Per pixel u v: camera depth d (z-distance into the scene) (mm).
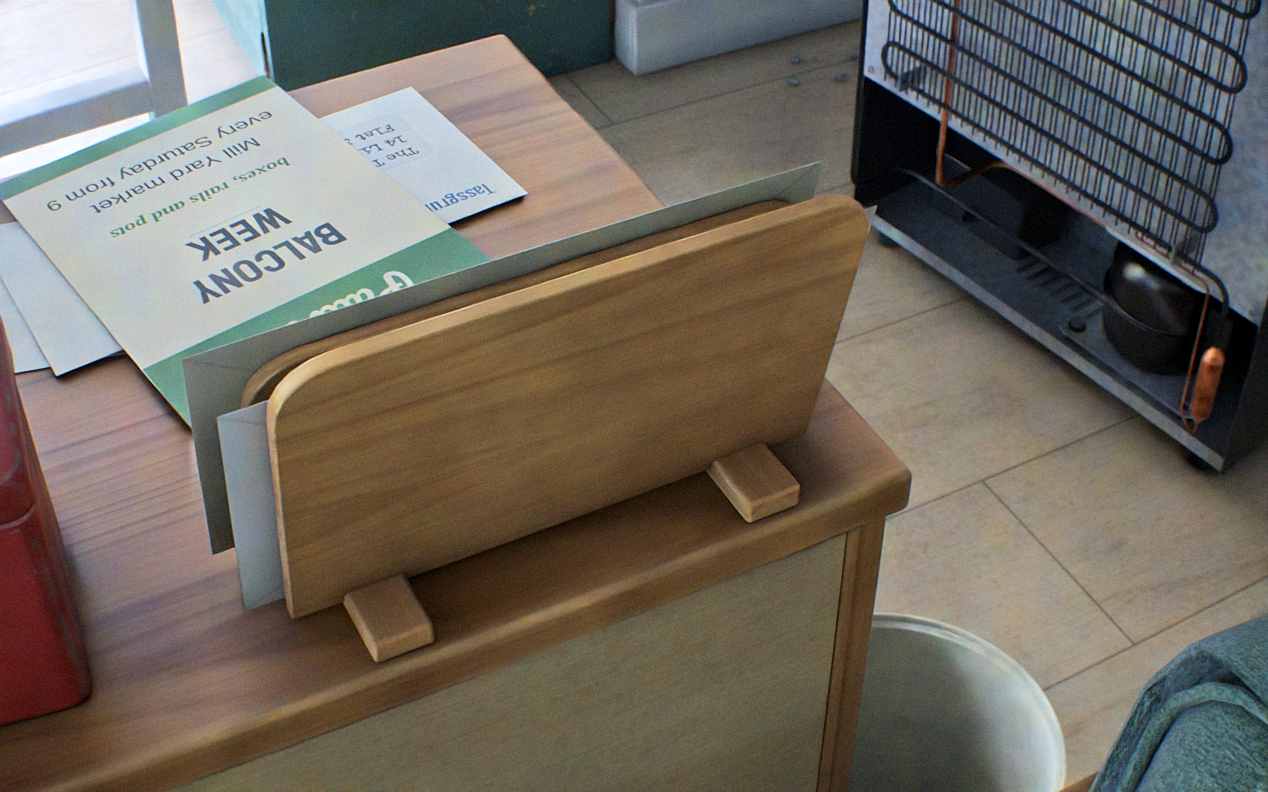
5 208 777
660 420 595
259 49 2110
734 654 664
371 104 831
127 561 610
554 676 620
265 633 585
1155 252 1634
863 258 1986
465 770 629
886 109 1942
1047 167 1667
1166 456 1737
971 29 1667
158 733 551
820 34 2373
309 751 583
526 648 598
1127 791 555
